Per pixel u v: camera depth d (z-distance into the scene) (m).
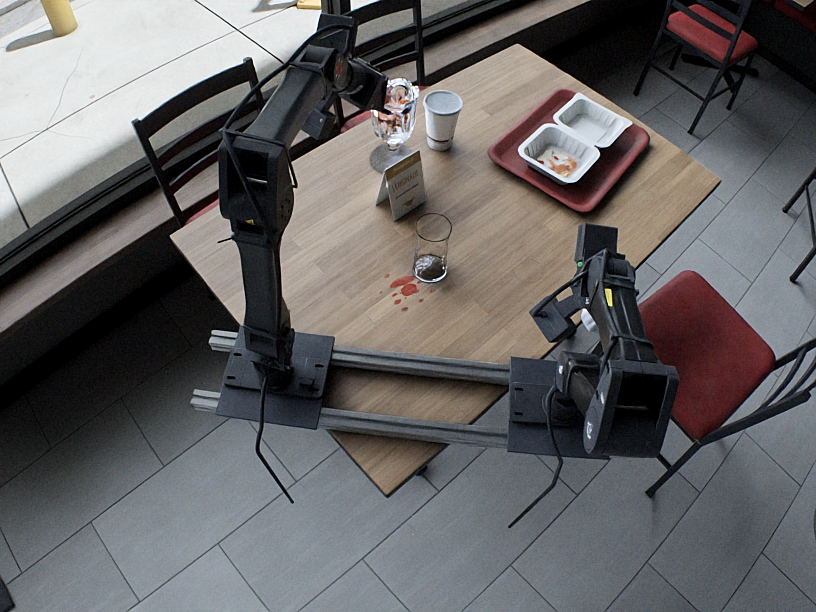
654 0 3.223
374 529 1.628
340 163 1.376
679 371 1.413
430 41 2.162
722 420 1.350
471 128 1.461
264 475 1.701
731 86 2.567
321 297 1.170
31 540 1.525
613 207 1.333
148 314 1.987
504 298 1.183
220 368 1.887
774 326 2.047
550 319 0.935
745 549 1.587
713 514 1.655
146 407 1.798
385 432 0.998
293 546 1.590
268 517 1.632
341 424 0.995
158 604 1.466
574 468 1.742
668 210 1.338
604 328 0.725
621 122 1.449
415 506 1.669
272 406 1.002
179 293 2.041
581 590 1.538
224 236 1.247
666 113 2.713
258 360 0.965
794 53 2.899
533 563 1.583
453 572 1.567
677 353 1.439
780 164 2.575
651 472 1.735
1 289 1.493
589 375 0.828
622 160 1.414
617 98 2.750
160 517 1.608
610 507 1.674
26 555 1.497
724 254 2.230
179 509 1.626
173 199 1.560
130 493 1.640
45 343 1.747
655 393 0.648
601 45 3.019
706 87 2.879
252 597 1.502
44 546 1.520
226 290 1.172
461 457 1.755
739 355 1.440
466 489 1.701
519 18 2.306
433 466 1.737
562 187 1.357
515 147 1.425
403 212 1.288
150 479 1.670
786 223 2.352
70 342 1.820
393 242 1.251
